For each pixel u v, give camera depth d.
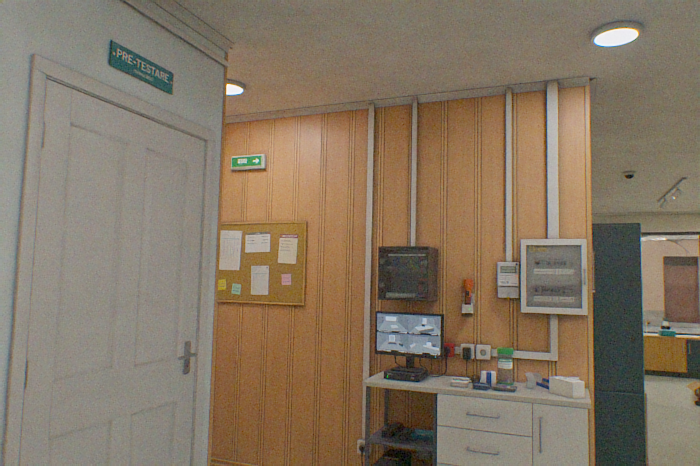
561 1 2.336
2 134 1.708
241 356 3.931
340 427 3.598
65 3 1.928
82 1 1.996
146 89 2.297
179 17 2.491
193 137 2.587
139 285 2.268
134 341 2.224
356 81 3.332
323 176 3.805
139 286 2.268
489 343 3.284
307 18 2.541
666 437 4.954
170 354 2.438
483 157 3.393
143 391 2.268
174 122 2.441
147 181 2.314
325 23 2.586
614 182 6.388
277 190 3.936
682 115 3.845
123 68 2.168
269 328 3.864
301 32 2.686
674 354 8.272
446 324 3.391
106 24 2.100
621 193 7.133
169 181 2.434
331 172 3.784
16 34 1.755
